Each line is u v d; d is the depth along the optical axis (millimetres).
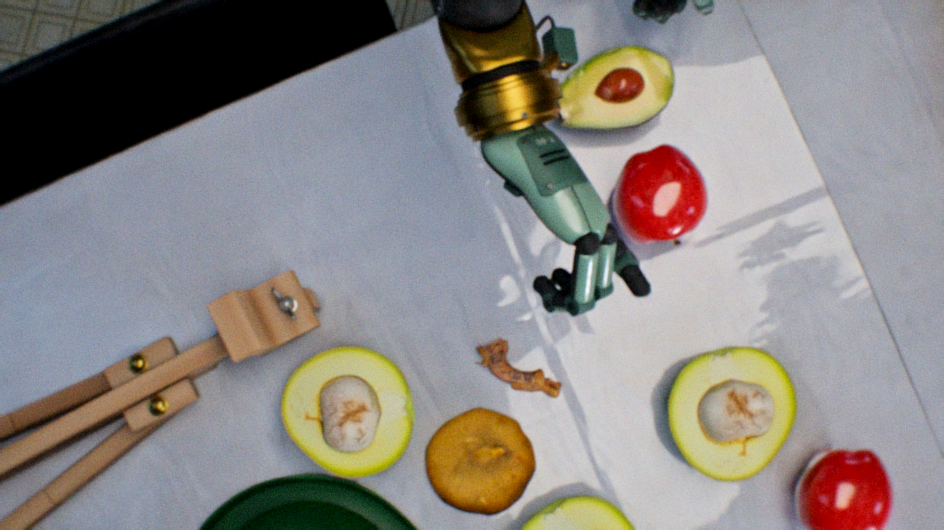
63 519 893
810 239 889
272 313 835
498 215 904
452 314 896
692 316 887
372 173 913
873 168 893
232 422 895
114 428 899
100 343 908
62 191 924
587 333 890
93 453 871
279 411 894
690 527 868
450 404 888
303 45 986
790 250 889
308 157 917
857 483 793
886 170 892
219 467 892
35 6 1726
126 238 917
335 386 829
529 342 891
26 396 906
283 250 909
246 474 890
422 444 886
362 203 910
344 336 899
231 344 802
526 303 895
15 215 924
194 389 862
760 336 882
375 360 844
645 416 880
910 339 875
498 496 865
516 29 624
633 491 874
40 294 915
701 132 903
